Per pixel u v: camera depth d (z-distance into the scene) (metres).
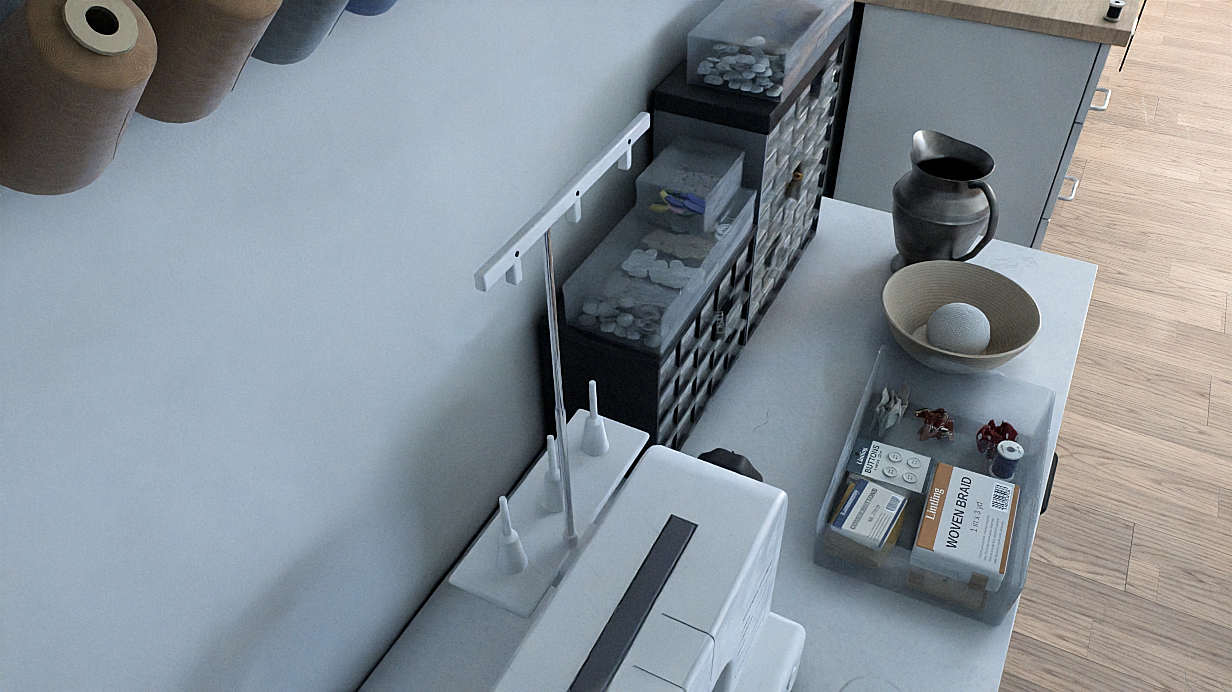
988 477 1.093
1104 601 1.873
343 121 0.695
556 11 0.917
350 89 0.691
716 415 1.245
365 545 0.900
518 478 1.174
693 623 0.678
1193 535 1.988
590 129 1.060
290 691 0.861
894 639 0.996
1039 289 1.430
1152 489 2.082
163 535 0.658
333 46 0.662
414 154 0.783
